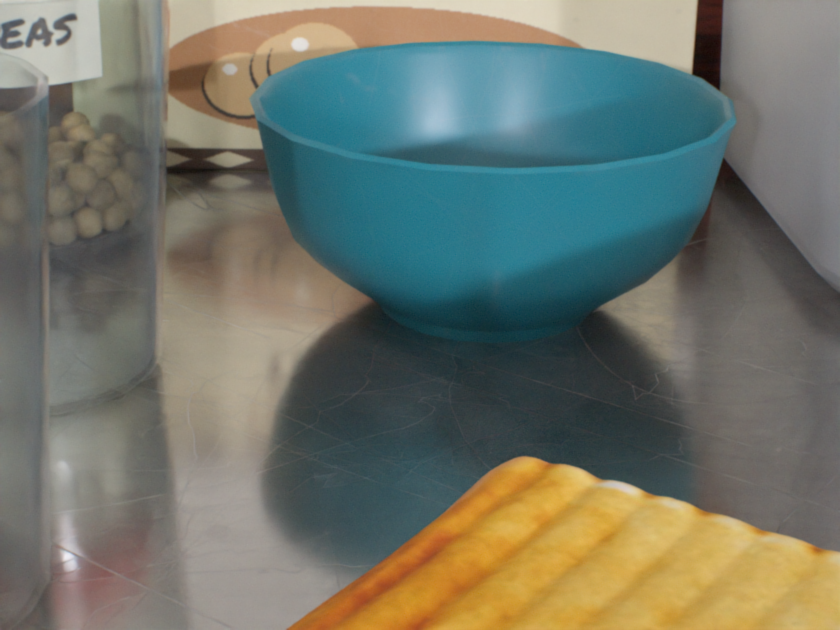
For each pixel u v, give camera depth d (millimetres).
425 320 419
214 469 357
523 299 394
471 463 361
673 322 436
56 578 316
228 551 326
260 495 347
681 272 470
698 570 280
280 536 331
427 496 347
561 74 478
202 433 373
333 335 425
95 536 330
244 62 536
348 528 335
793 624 265
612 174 377
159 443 368
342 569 320
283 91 445
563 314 411
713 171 411
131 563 321
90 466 358
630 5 529
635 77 465
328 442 370
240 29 532
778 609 270
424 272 390
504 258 383
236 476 354
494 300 394
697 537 290
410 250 387
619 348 420
